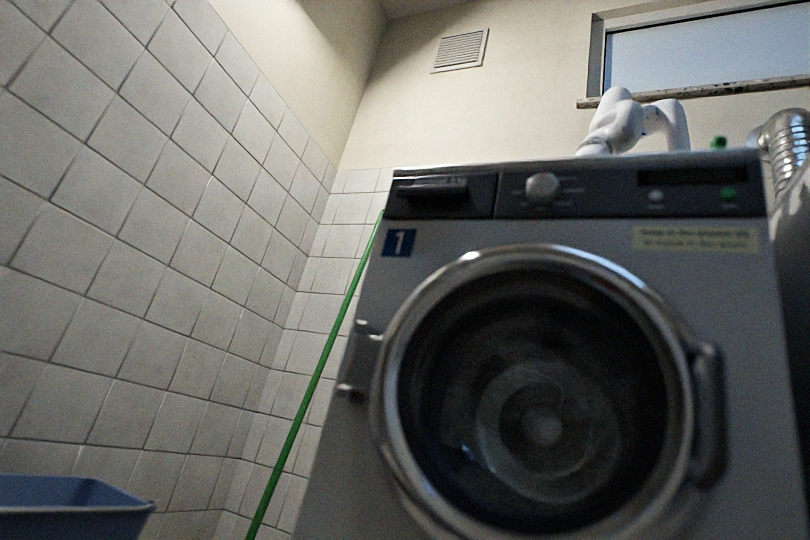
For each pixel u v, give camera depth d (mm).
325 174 1765
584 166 706
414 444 576
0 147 801
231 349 1347
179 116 1139
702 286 564
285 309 1577
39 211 863
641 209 635
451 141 1694
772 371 498
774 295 531
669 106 1074
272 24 1449
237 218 1342
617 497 475
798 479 451
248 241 1390
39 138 856
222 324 1309
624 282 555
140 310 1068
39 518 611
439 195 739
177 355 1171
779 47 1442
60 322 907
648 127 1119
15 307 835
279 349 1540
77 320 937
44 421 890
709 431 424
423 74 1932
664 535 437
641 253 611
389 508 581
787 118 1113
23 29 823
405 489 540
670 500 443
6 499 756
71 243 918
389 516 577
